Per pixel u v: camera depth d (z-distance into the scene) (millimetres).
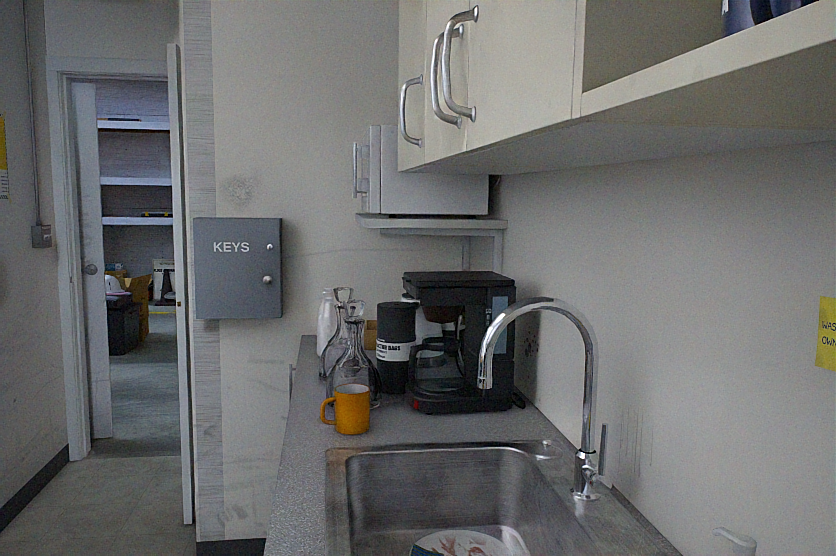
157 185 8621
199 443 2445
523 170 1518
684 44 506
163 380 4967
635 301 1115
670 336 1002
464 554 1256
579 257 1361
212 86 2284
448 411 1564
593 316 1291
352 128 2370
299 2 2288
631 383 1131
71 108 3368
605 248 1234
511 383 1586
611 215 1208
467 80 900
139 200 8615
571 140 706
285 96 2323
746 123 528
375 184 1883
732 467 850
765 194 784
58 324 3334
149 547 2631
